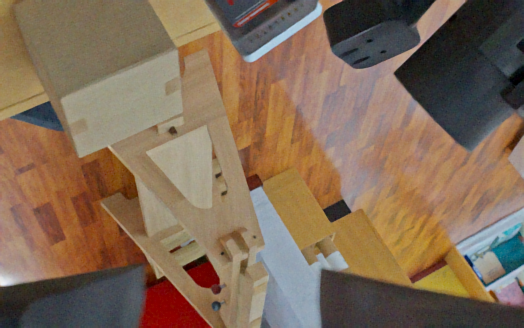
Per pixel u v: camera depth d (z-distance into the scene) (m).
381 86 3.275
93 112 0.659
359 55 0.481
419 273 7.003
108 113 0.671
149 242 2.739
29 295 0.133
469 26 0.413
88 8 0.659
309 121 3.182
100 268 3.278
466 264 6.758
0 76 0.727
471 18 0.414
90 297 0.154
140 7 0.665
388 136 3.799
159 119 0.726
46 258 2.944
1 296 0.131
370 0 0.455
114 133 0.704
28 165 2.378
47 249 2.889
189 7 0.792
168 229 2.766
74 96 0.627
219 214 2.109
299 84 2.875
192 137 2.319
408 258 6.288
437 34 0.428
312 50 2.721
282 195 3.411
